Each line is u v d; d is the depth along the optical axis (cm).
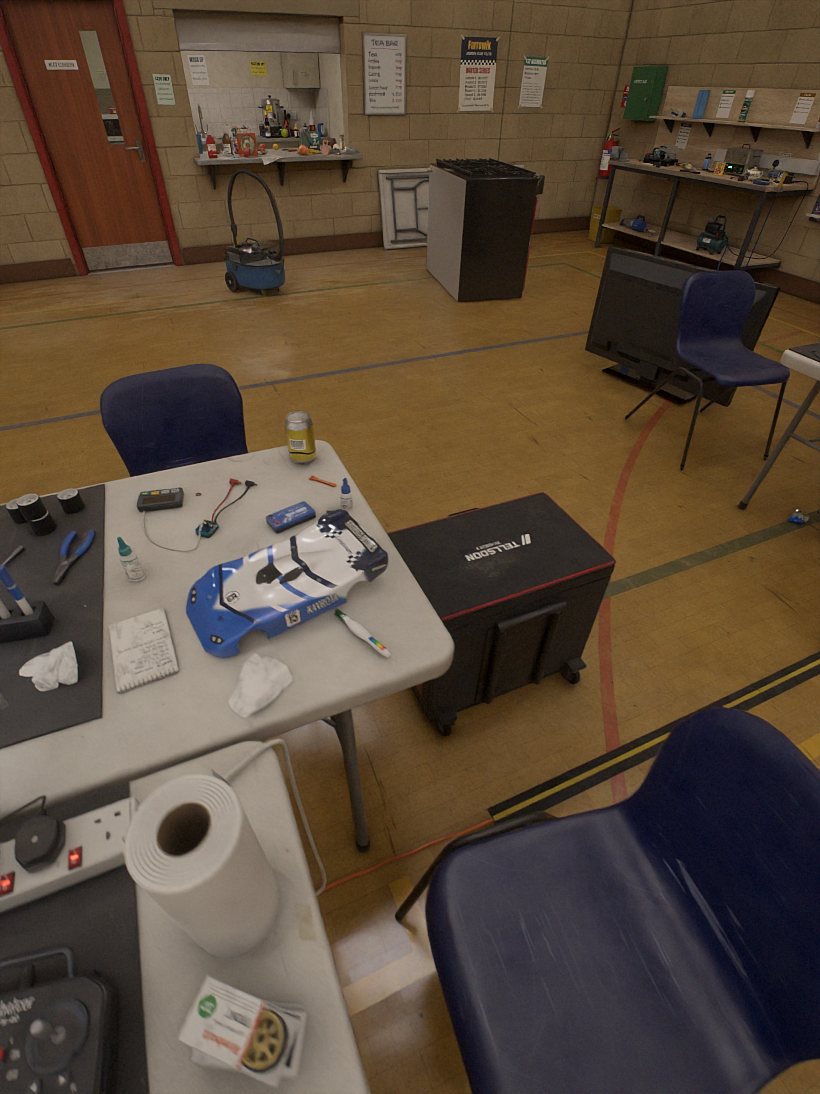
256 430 289.2
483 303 459.3
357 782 111.9
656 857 87.9
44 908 58.8
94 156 475.9
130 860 42.7
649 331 317.5
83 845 60.8
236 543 106.8
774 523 232.4
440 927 82.0
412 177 577.7
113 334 397.1
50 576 98.6
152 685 81.6
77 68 437.1
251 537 108.2
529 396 323.7
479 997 75.4
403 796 142.1
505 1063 70.0
